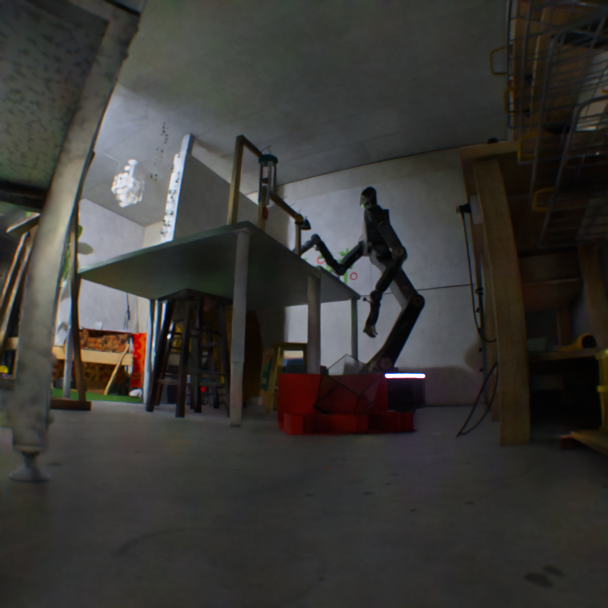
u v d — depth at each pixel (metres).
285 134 3.474
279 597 0.191
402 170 3.730
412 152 3.663
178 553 0.247
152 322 2.691
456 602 0.173
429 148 3.566
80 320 4.366
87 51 0.559
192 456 0.702
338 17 2.111
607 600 0.170
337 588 0.204
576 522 0.264
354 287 3.709
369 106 3.029
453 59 2.376
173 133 3.389
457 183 3.419
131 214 5.089
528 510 0.312
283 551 0.270
